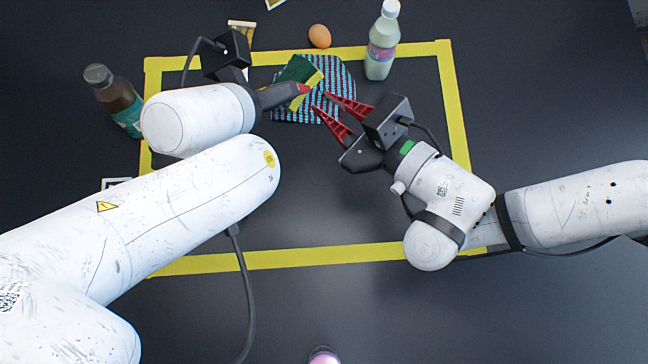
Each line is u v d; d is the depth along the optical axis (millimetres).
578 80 988
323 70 962
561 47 1013
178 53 988
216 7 1027
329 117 724
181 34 1003
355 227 879
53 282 288
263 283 843
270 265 854
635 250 877
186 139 476
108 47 989
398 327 825
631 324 835
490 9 1040
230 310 828
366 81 977
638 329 832
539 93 976
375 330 822
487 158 928
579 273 861
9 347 244
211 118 500
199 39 567
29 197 884
